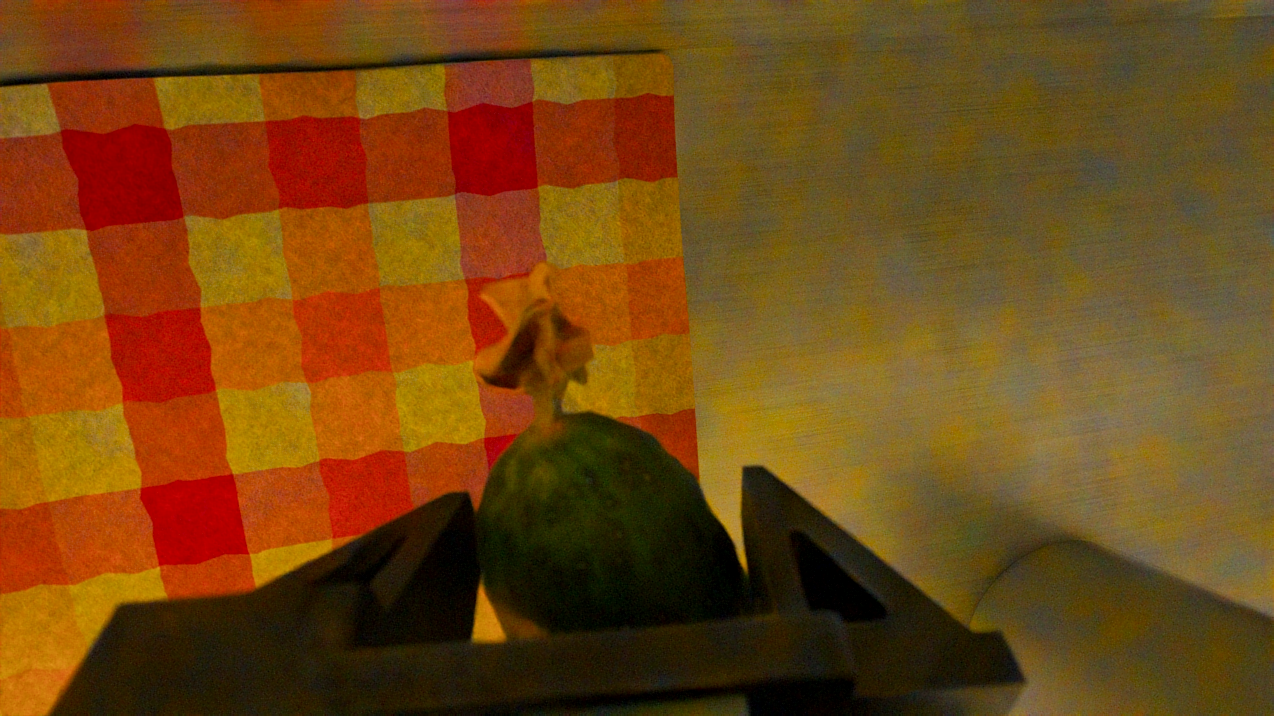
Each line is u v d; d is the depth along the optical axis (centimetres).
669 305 29.3
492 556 11.3
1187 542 36.1
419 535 10.8
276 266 26.4
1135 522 35.4
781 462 31.6
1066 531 34.8
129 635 7.7
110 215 25.0
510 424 28.8
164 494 26.8
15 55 21.4
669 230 28.8
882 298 31.3
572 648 7.2
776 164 29.6
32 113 23.9
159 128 24.7
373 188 26.7
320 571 9.8
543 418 11.5
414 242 27.2
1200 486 35.8
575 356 11.6
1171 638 36.8
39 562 26.3
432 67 26.1
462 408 28.4
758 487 12.2
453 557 11.4
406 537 10.9
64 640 26.8
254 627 7.7
